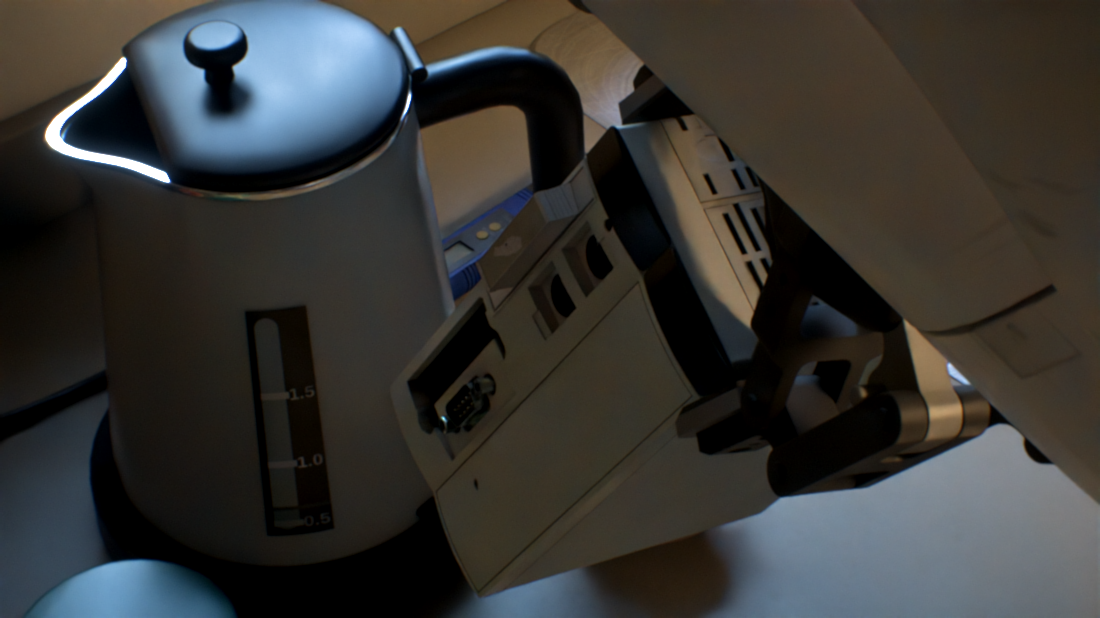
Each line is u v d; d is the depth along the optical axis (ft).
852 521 3.128
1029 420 0.988
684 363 1.835
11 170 3.513
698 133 1.910
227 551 2.921
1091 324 0.416
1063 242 0.403
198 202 2.597
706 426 1.836
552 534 2.051
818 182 0.946
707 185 1.884
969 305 0.943
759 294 1.850
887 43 0.510
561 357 1.987
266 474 2.825
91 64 3.582
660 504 2.131
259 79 2.679
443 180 3.705
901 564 3.068
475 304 2.090
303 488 2.844
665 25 0.928
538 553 2.097
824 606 3.012
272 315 2.680
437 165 3.735
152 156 2.941
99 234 2.759
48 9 3.466
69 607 2.651
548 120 2.872
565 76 2.865
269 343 2.704
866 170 0.917
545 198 1.916
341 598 2.930
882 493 3.168
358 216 2.659
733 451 1.852
